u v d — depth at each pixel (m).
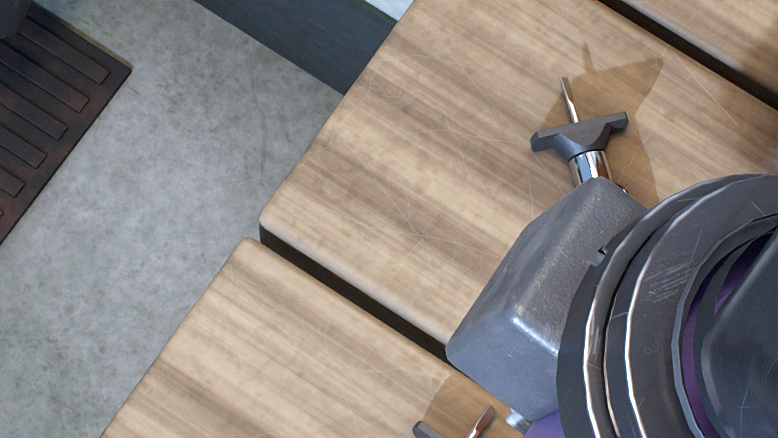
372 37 1.404
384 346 0.589
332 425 0.581
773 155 0.610
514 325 0.368
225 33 1.535
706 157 0.609
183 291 1.475
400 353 0.588
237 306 0.590
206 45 1.531
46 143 1.498
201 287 1.476
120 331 1.465
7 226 1.479
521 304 0.368
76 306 1.469
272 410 0.582
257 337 0.588
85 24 1.532
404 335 0.608
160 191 1.496
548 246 0.373
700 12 0.623
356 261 0.595
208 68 1.526
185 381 0.583
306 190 0.601
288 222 0.598
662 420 0.347
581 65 0.616
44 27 1.525
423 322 0.591
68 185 1.495
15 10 1.402
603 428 0.354
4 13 1.395
